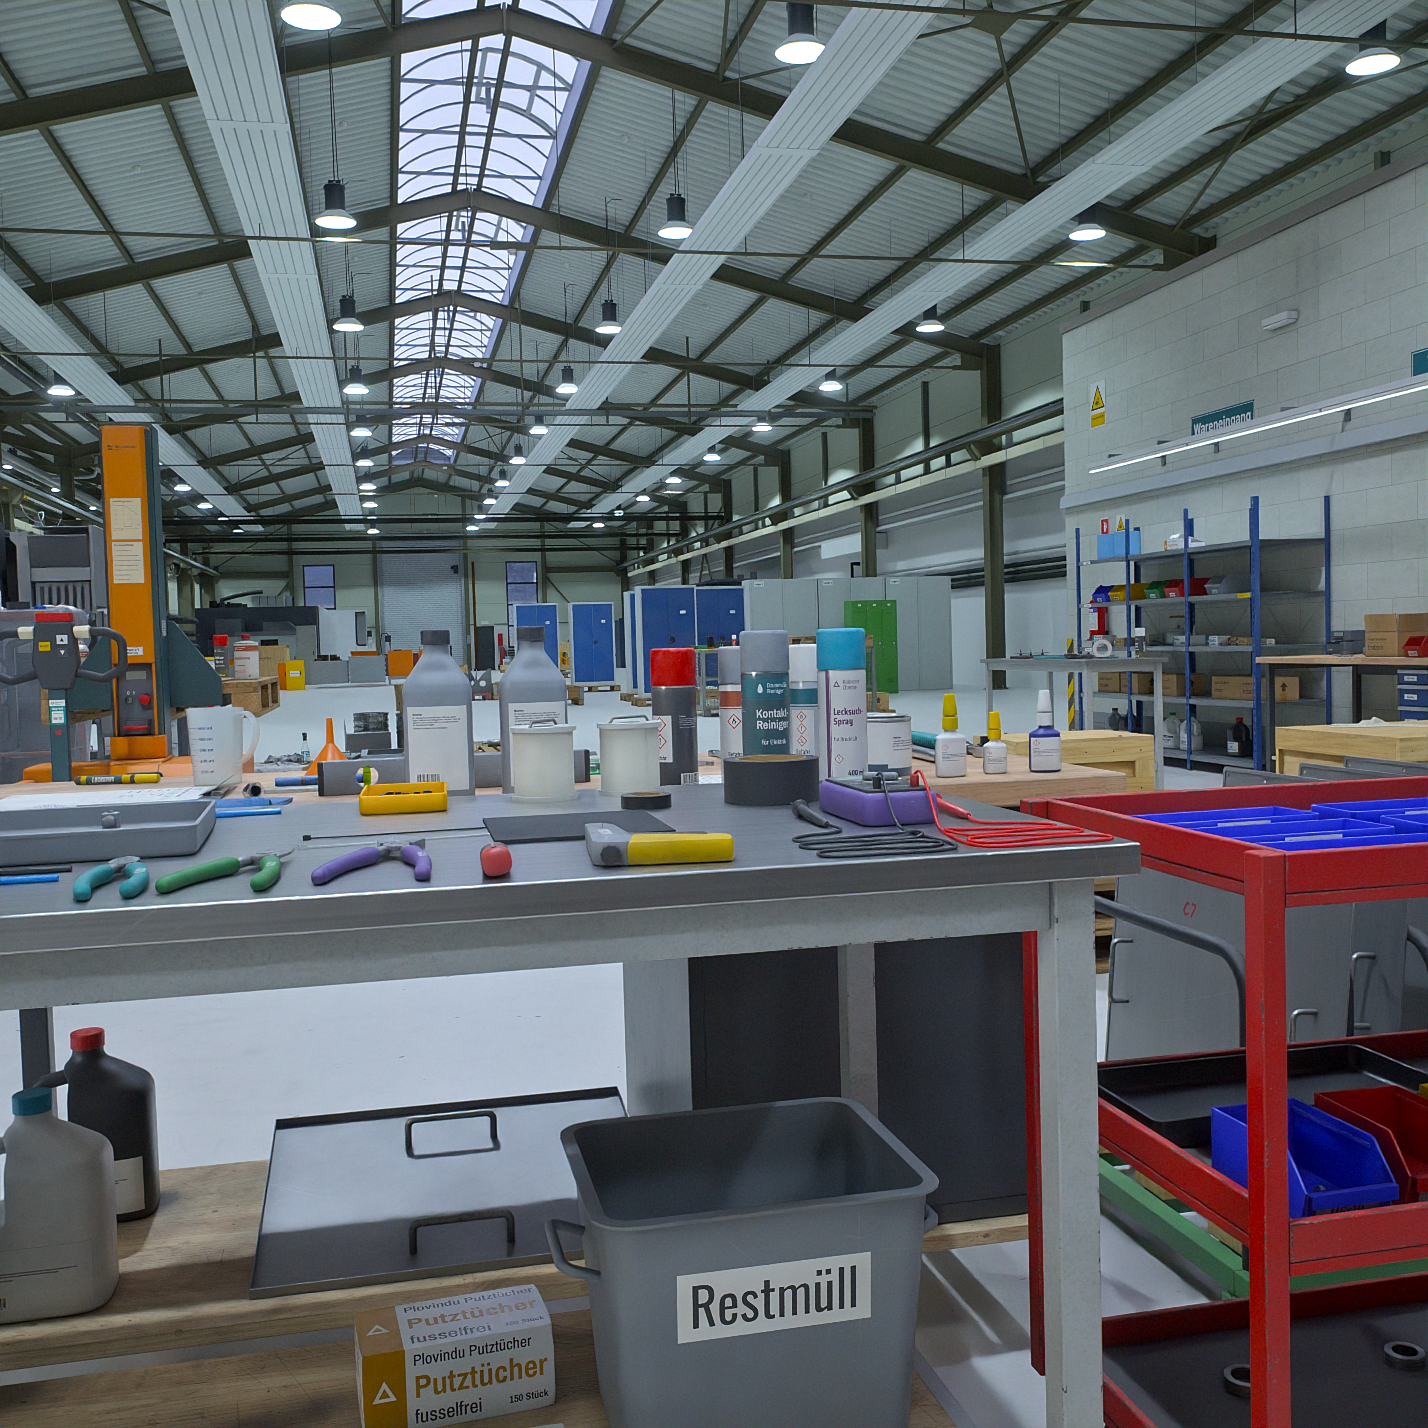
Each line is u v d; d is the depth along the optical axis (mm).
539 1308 1678
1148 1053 2794
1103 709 13653
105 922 1091
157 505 5470
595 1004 4394
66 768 5007
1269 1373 1342
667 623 25242
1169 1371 1803
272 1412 1646
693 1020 2067
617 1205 1698
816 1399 1472
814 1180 1751
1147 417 12672
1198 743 11424
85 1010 4501
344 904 1130
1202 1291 2379
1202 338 11783
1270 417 10069
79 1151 1956
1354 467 10004
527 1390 1633
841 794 1506
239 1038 4120
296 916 1122
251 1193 2368
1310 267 10391
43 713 5558
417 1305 1695
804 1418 1471
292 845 1423
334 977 1167
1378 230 9675
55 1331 1901
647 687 25204
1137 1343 1876
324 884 1177
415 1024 4219
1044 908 1304
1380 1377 1774
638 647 25428
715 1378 1444
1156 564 12617
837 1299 1464
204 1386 1709
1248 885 1341
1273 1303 1339
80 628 4988
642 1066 2487
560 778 1761
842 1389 1477
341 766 2109
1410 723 5548
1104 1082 1831
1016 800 2074
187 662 5631
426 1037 4074
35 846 1331
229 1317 1927
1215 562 11721
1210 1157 1610
